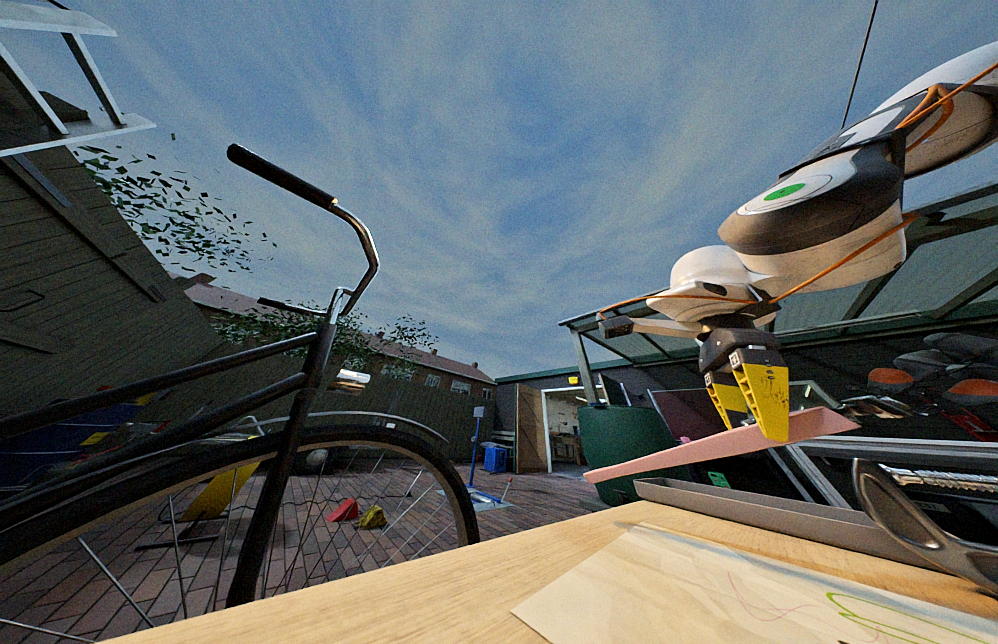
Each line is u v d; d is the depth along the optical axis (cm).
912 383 125.4
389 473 262.6
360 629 7.7
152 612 61.7
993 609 12.8
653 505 28.9
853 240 18.9
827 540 20.6
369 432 38.8
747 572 14.0
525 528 143.8
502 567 12.1
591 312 232.0
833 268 19.5
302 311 63.6
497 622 8.5
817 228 18.4
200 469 25.9
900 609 11.8
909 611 11.7
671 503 29.1
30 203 82.0
